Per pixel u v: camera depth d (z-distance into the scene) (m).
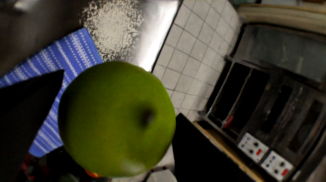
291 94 0.919
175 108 1.622
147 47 0.223
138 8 0.187
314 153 0.584
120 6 0.173
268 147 0.983
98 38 0.178
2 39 0.098
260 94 1.762
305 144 0.702
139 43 0.213
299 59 0.993
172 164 2.256
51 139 0.180
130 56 0.215
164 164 2.110
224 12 1.398
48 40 0.140
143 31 0.208
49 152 0.196
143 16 0.197
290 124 0.892
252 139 1.144
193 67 1.496
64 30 0.147
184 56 1.369
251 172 1.059
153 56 0.236
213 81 1.798
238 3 1.457
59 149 0.207
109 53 0.195
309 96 0.768
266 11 1.131
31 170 0.181
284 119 0.930
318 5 1.066
